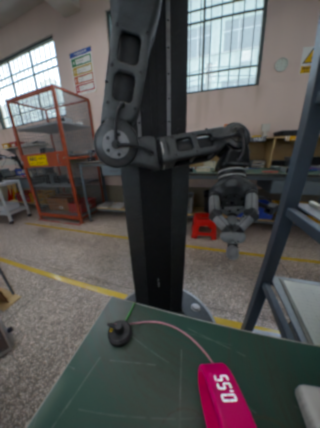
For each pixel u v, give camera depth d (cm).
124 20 23.2
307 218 40.1
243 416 11.0
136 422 14.9
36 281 134.7
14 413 58.8
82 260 161.1
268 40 156.7
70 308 109.0
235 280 126.1
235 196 29.9
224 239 26.6
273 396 15.9
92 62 221.7
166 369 19.3
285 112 176.1
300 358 19.0
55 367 75.9
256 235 190.1
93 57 218.8
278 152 187.9
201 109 203.0
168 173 51.3
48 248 185.3
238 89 182.5
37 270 148.3
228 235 26.1
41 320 100.6
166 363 20.0
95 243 191.9
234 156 32.3
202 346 21.6
